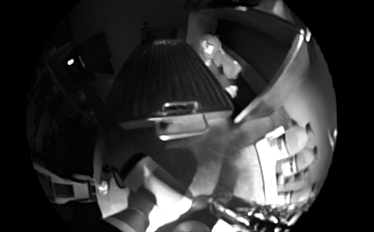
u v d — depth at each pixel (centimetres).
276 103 15.6
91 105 106.7
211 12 19.0
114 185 11.9
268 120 23.9
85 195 18.8
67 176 44.2
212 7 13.0
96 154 14.1
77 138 86.3
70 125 82.4
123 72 29.2
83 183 22.8
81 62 30.8
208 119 20.5
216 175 15.2
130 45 59.9
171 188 9.7
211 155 17.3
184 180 14.5
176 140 18.3
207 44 35.2
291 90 10.7
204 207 11.7
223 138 19.3
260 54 22.4
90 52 30.3
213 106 19.7
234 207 6.4
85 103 66.3
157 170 10.9
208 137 19.2
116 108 20.7
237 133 20.3
